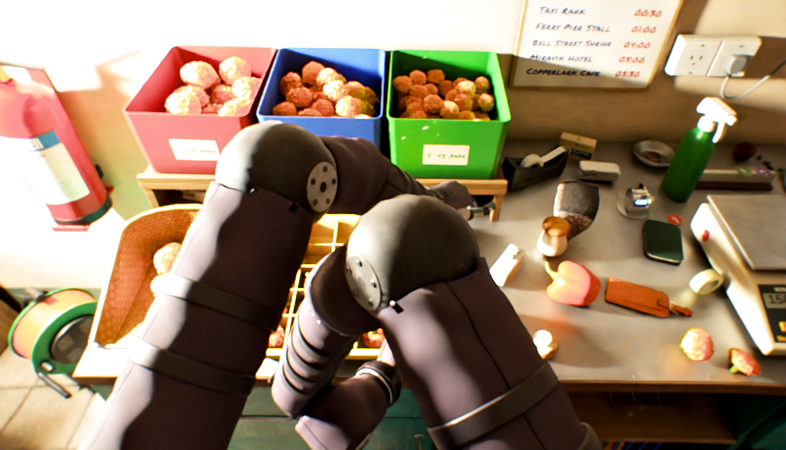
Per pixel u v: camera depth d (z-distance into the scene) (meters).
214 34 1.178
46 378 1.719
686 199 1.214
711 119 1.089
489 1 1.126
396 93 1.258
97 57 1.216
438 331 0.329
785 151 1.373
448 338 0.327
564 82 1.248
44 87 1.196
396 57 1.198
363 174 0.493
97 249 1.694
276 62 1.139
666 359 0.919
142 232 1.024
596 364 0.909
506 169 1.217
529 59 1.206
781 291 0.934
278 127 0.419
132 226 1.007
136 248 1.012
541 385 0.326
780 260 0.951
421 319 0.334
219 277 0.372
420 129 1.002
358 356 0.863
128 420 0.342
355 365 0.895
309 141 0.421
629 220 1.170
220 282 0.372
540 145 1.367
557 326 0.963
